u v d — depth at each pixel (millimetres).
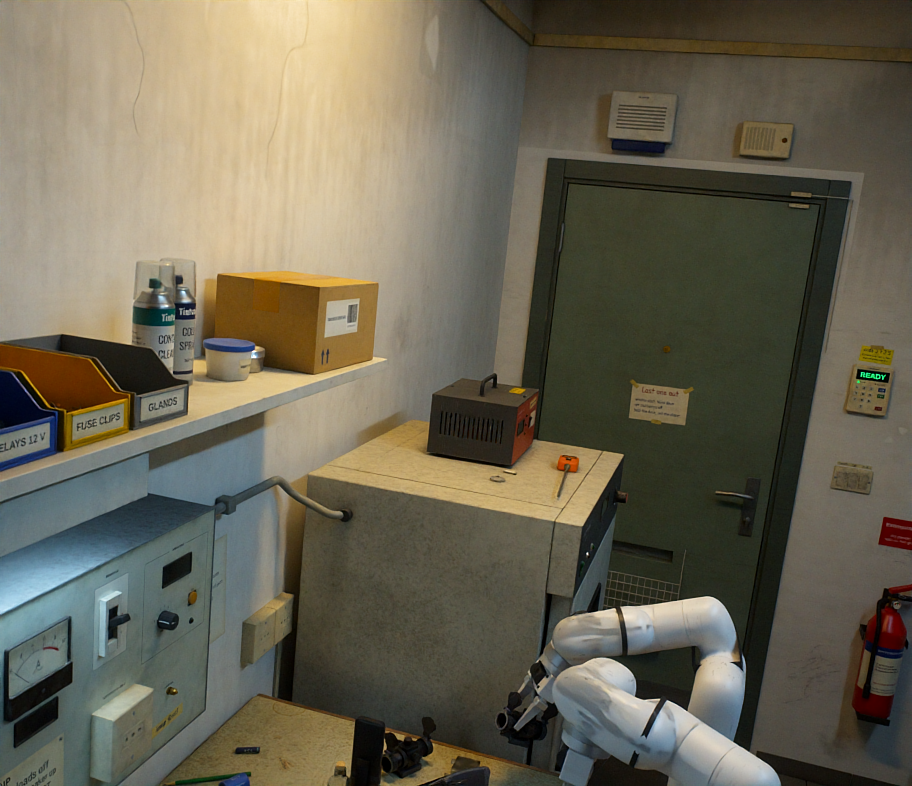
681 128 3172
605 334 3362
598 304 3352
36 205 1141
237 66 1520
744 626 3376
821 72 3015
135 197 1321
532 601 1813
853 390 3114
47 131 1140
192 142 1433
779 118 3074
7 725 979
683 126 3169
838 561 3241
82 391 1031
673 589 3435
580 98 3258
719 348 3249
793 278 3139
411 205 2394
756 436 3258
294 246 1809
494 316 3396
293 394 1355
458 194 2760
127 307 1342
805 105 3045
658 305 3289
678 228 3227
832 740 3345
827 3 2979
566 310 3391
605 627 1582
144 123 1315
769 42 3048
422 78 2331
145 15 1282
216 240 1540
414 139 2342
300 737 1787
